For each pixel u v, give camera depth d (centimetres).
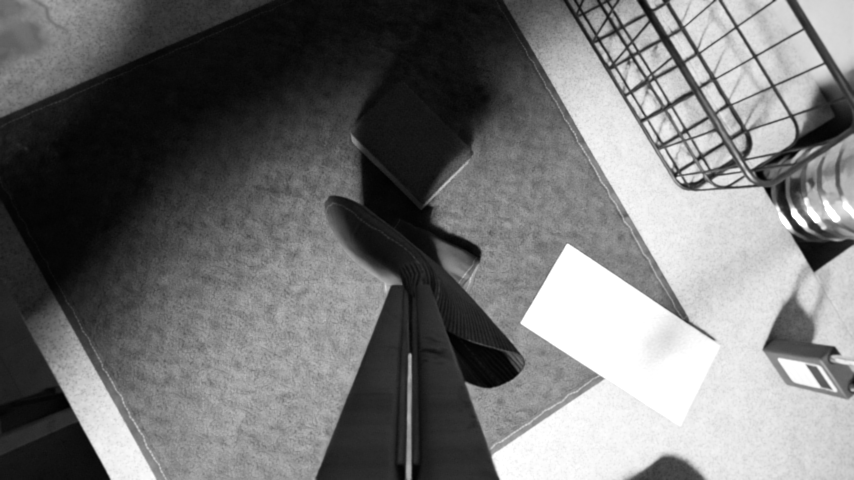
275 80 29.8
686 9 35.3
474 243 30.6
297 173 29.4
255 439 27.5
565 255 31.2
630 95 33.9
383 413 6.0
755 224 34.2
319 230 29.3
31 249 26.8
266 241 28.7
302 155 29.6
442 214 30.5
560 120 32.4
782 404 33.0
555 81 33.1
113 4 29.3
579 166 32.2
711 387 32.4
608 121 33.4
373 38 31.1
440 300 11.0
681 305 32.2
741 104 35.1
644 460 31.1
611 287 31.4
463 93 31.6
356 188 29.9
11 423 85.9
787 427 32.9
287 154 29.5
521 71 32.4
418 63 31.3
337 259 29.2
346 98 30.4
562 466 30.3
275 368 28.0
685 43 35.0
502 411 29.7
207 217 28.4
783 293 33.9
